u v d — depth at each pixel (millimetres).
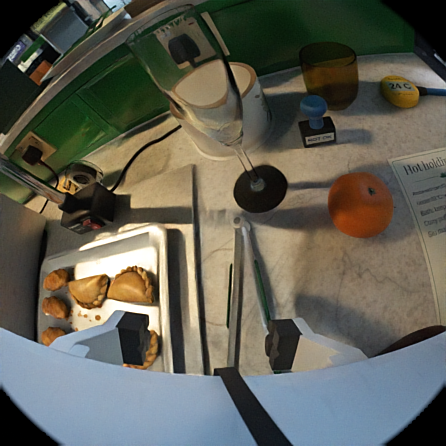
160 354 244
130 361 80
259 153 314
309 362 77
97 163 472
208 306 264
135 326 81
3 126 371
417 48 1157
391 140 246
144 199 348
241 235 281
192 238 290
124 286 270
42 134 410
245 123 279
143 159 405
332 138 267
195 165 349
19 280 357
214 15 260
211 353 241
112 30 289
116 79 343
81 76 317
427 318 164
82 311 315
